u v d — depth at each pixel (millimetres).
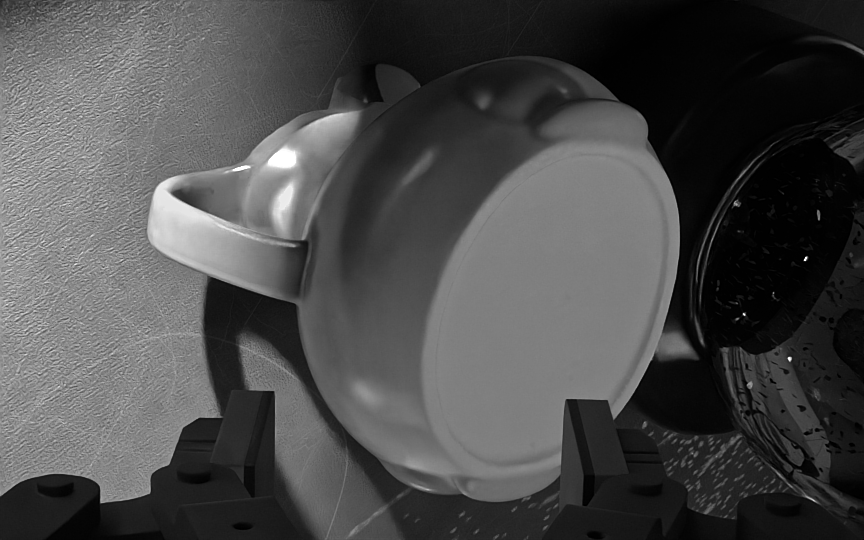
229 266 414
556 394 427
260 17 454
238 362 489
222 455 270
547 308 415
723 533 257
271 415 296
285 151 449
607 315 428
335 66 474
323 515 530
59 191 436
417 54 490
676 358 534
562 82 408
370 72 466
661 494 257
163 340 471
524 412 423
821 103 534
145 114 443
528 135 397
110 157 442
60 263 444
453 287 395
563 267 414
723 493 650
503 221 397
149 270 461
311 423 514
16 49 416
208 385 486
